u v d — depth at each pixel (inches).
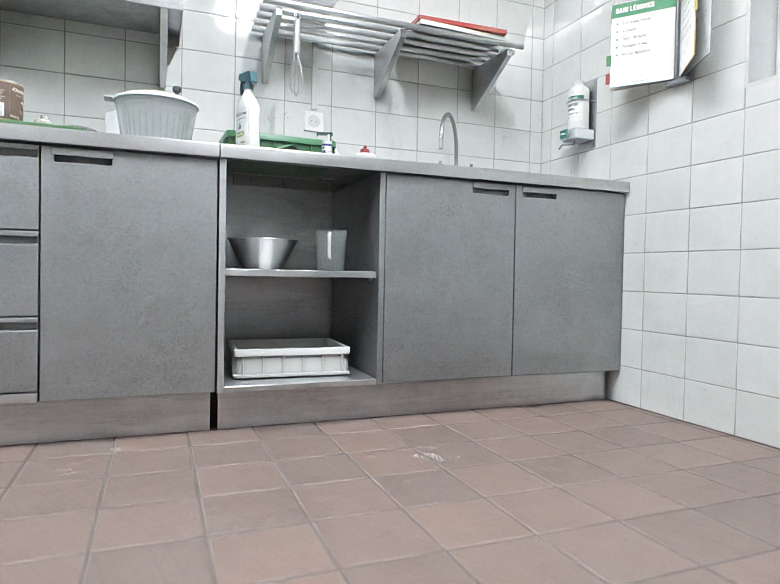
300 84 97.85
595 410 89.51
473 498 53.71
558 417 84.70
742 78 75.97
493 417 83.92
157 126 73.24
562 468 62.45
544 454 67.15
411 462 63.52
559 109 110.43
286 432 74.28
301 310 98.35
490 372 86.19
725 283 77.95
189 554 42.10
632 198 93.31
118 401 70.68
